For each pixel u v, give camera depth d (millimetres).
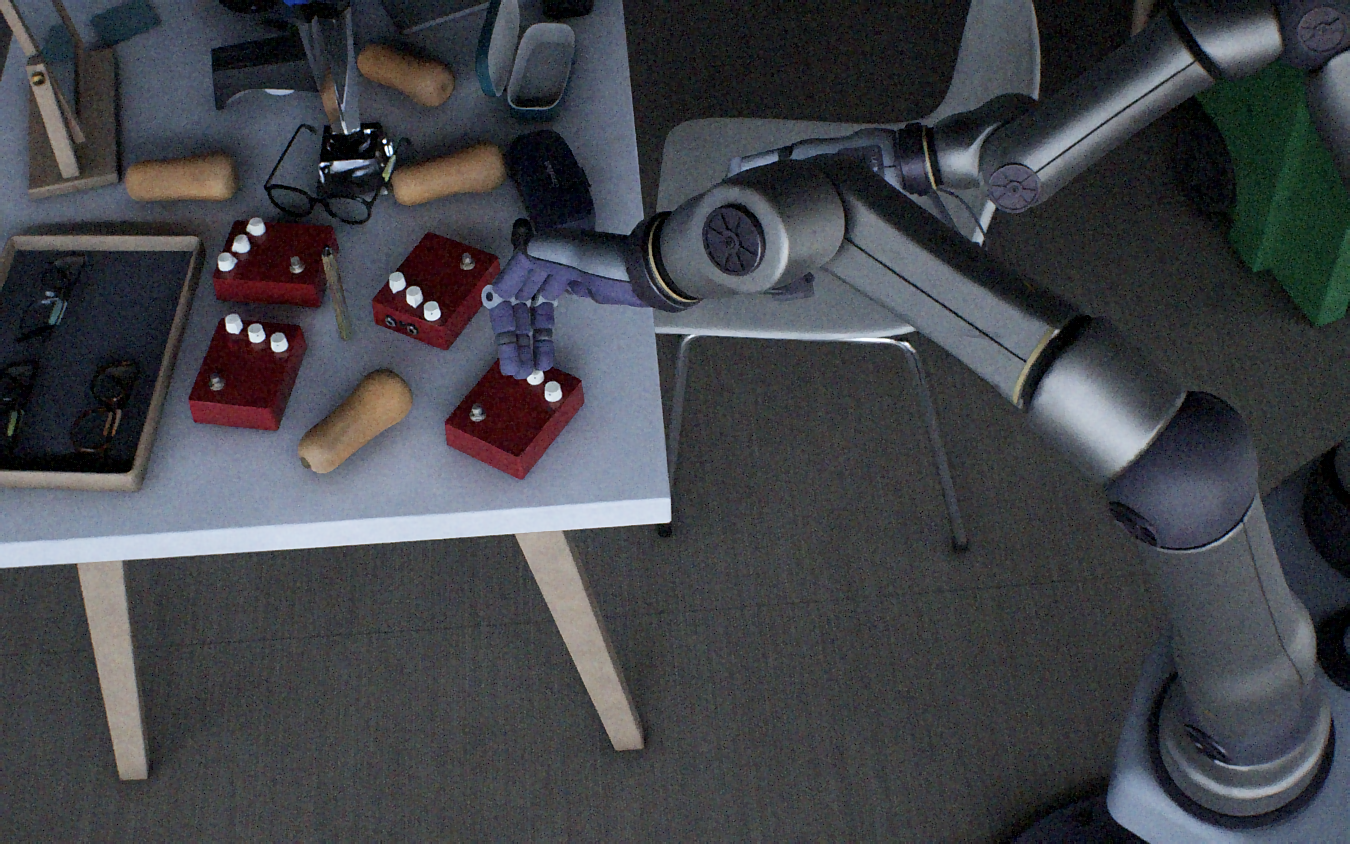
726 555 2744
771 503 2799
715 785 2502
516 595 2721
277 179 2214
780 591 2697
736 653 2635
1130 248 3092
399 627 2697
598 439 1931
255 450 1949
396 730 2587
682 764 2526
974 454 2835
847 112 3347
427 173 2137
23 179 2245
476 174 2135
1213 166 3072
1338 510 1679
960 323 1162
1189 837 1555
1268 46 1467
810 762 2516
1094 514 2749
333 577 2760
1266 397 2870
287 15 2416
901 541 2740
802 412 2908
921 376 2470
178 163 2168
